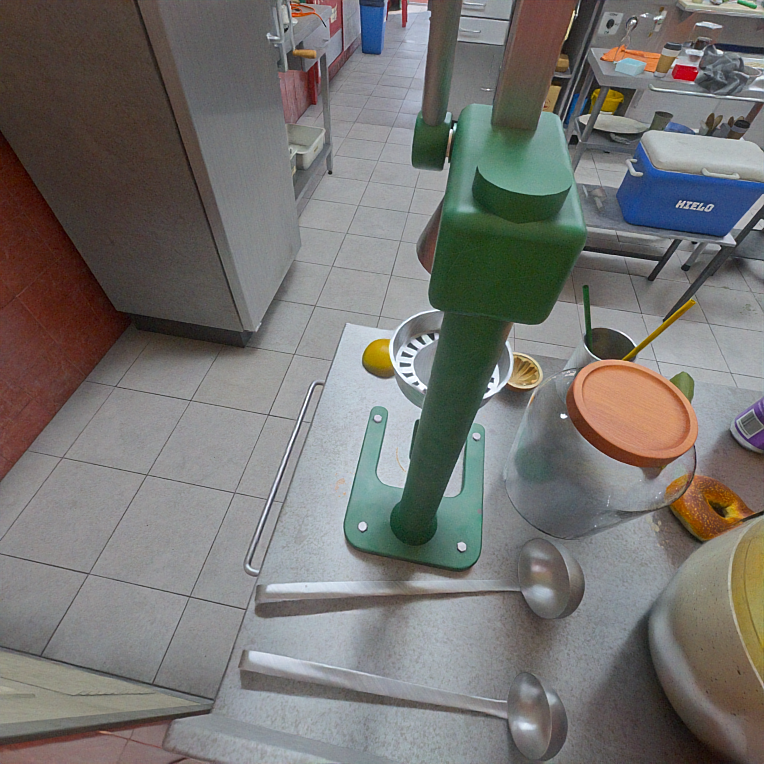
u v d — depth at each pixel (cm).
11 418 138.1
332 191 268.0
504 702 40.0
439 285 18.6
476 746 38.2
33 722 40.4
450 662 42.1
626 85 168.8
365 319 194.3
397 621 44.2
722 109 290.5
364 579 46.6
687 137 161.3
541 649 43.1
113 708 63.3
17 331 135.0
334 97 374.2
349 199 262.6
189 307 162.0
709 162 148.0
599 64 175.7
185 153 112.7
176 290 155.6
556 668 42.2
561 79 319.0
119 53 95.5
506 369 37.0
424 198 267.3
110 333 175.5
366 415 60.5
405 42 500.0
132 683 100.0
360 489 51.7
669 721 39.9
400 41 501.8
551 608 44.2
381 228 243.3
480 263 17.2
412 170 291.2
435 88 22.8
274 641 42.6
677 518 52.7
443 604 45.4
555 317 200.8
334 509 51.5
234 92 121.3
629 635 44.3
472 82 302.8
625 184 175.8
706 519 49.6
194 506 135.5
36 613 114.9
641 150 164.7
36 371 144.2
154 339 180.8
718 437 60.6
